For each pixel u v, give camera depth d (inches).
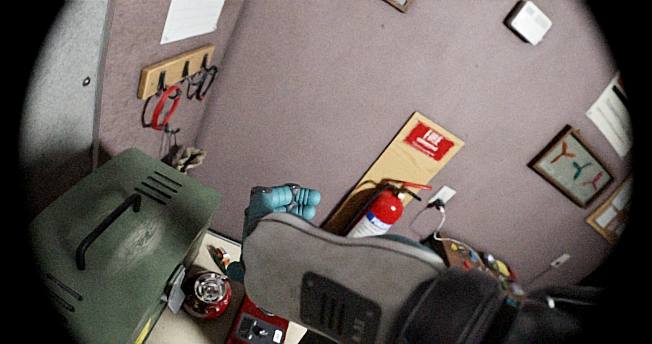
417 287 4.24
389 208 43.40
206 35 28.84
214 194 16.80
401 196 43.36
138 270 11.19
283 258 5.19
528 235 53.57
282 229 5.42
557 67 35.58
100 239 11.18
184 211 14.76
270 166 48.67
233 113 43.59
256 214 6.22
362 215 46.67
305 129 44.22
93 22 12.43
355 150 45.67
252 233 5.69
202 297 16.63
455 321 3.47
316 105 41.89
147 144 28.18
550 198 48.11
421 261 4.50
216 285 17.18
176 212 14.44
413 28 35.04
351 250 4.90
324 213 53.86
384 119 42.33
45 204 14.85
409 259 4.51
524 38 33.47
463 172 46.46
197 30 25.91
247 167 49.15
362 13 34.56
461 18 33.77
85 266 9.98
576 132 39.16
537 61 35.53
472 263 50.60
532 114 39.81
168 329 15.45
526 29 32.21
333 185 49.96
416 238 55.82
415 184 43.35
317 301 4.93
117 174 14.10
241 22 36.10
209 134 46.00
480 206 50.21
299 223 5.54
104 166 13.98
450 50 36.11
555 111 39.14
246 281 6.02
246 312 17.03
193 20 24.05
